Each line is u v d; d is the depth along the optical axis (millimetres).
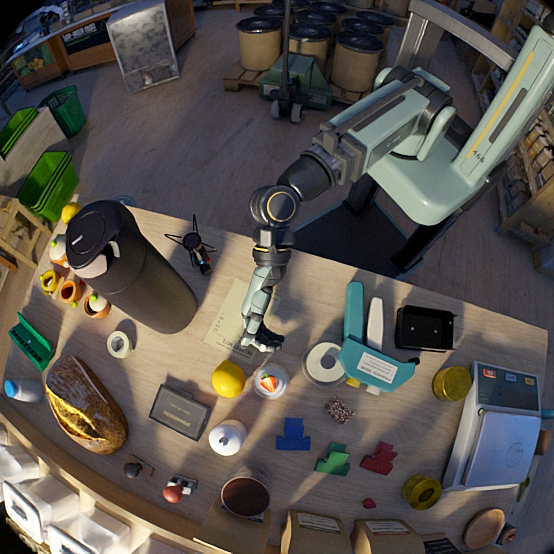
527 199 1526
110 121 1986
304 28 1667
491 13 2048
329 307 625
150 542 385
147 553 339
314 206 1735
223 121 1965
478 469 431
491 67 1926
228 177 1784
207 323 601
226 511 391
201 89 2113
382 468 501
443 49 2769
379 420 549
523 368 589
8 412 431
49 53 1874
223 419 538
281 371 534
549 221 1371
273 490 492
